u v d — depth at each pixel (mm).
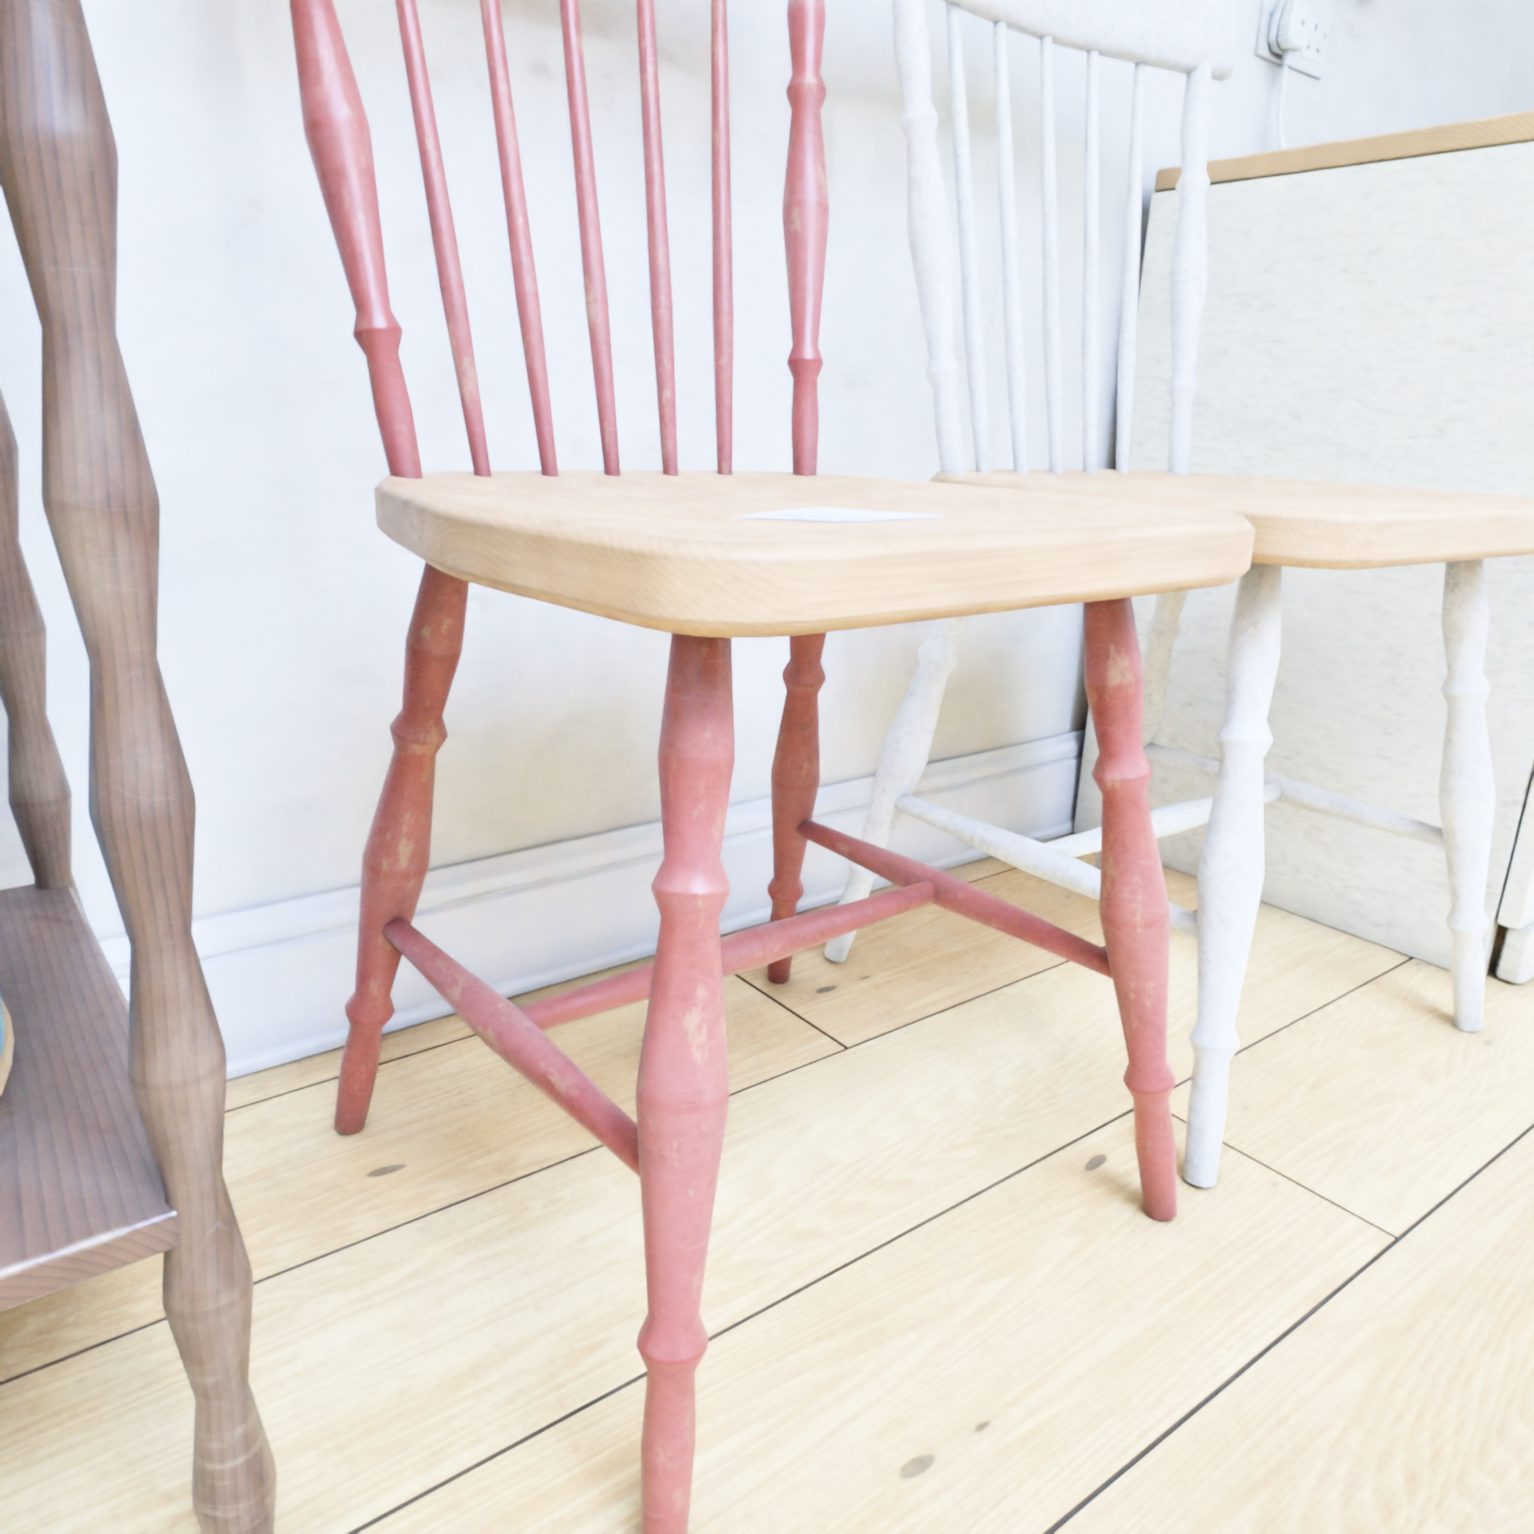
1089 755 1430
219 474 788
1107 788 678
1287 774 1229
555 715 996
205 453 779
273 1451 572
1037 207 1186
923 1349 649
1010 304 996
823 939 767
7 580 658
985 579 470
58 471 355
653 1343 507
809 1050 948
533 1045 601
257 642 831
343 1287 678
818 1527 543
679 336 974
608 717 1030
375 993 771
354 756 897
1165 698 1201
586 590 438
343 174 622
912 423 1159
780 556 406
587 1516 544
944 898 828
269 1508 497
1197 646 1289
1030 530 490
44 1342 632
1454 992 1014
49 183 332
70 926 668
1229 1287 704
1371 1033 1008
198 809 836
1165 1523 552
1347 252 1099
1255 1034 999
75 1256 422
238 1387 475
